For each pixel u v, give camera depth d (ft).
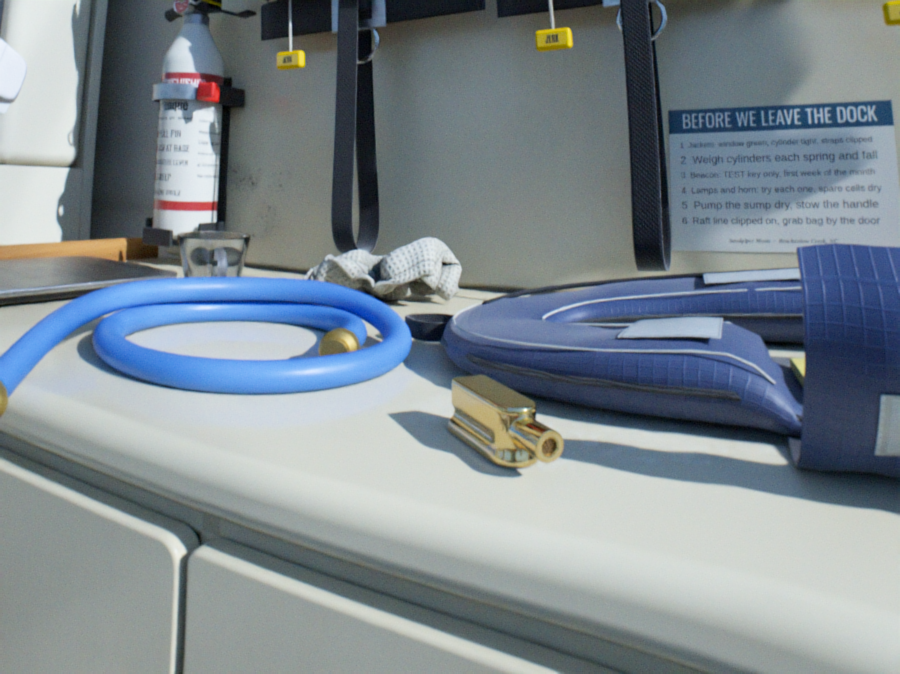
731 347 0.976
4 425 1.063
